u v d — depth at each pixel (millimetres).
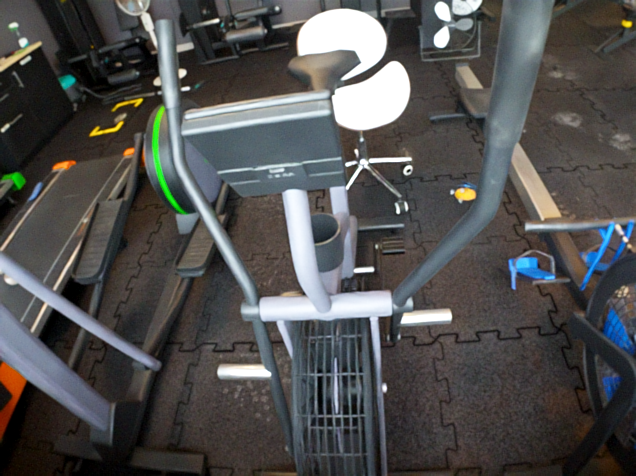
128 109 3598
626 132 2093
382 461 970
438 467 1086
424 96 2732
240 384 1395
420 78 2962
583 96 2455
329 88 905
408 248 1732
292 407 677
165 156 1611
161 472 1137
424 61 3202
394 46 3568
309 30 1599
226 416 1313
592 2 4132
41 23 3699
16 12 3324
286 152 385
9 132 2925
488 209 393
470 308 1462
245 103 337
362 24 1636
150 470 1200
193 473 1124
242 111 336
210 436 1267
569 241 1144
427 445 1139
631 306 809
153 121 1639
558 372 1214
